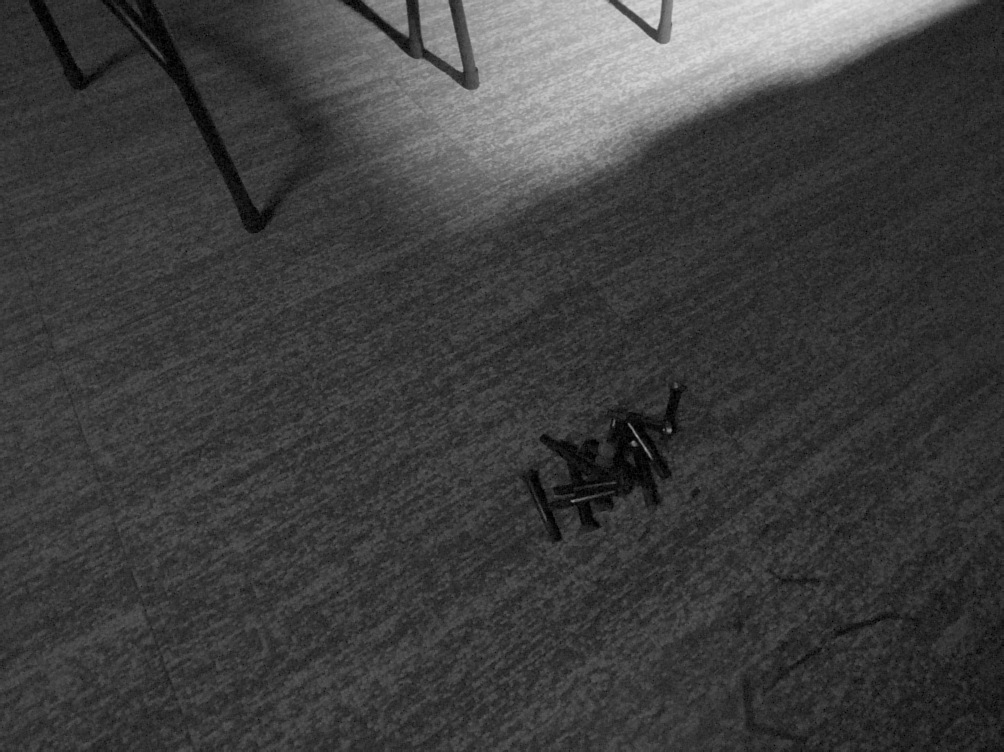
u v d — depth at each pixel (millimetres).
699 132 1035
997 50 1158
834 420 757
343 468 727
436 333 826
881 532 686
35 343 820
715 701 601
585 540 683
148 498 709
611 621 639
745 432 750
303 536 686
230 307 849
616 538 684
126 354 810
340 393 779
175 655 623
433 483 717
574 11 1226
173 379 790
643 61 1139
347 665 618
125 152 1015
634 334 824
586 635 632
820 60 1142
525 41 1173
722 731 587
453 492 712
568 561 671
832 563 668
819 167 991
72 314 844
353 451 738
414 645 628
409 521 694
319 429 753
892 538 682
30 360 806
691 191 963
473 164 995
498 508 702
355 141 1025
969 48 1162
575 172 985
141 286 869
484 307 847
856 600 648
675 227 923
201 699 603
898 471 723
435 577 663
